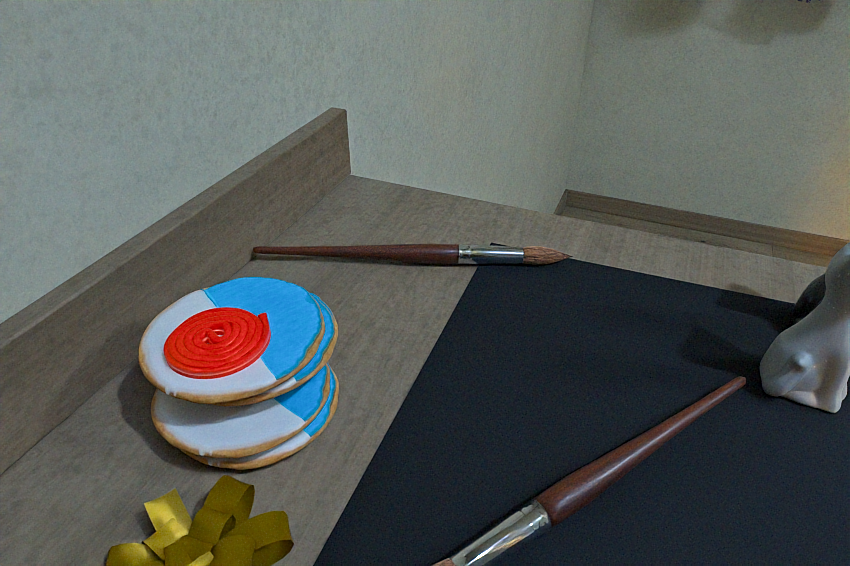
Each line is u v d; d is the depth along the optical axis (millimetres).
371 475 333
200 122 443
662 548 299
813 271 494
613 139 2227
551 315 446
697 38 1949
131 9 367
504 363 405
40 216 343
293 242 529
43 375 344
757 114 1999
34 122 327
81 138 355
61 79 336
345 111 597
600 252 517
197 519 285
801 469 337
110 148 376
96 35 349
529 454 345
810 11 1797
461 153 1042
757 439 354
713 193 2191
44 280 354
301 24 531
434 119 885
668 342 422
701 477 332
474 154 1117
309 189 567
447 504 319
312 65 561
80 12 337
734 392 384
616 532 306
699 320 442
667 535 305
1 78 306
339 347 419
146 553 278
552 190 2100
